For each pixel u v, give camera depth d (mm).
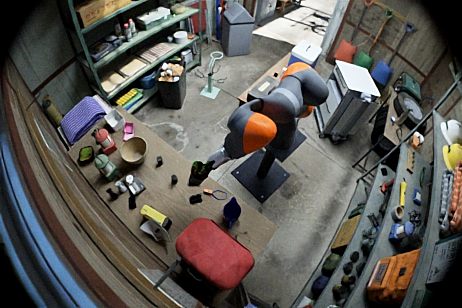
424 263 597
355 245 1483
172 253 1124
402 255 851
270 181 2251
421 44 1990
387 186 1695
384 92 3049
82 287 219
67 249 275
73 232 375
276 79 2376
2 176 270
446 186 760
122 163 1366
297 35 3845
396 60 2503
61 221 356
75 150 1376
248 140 740
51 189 441
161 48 2418
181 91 2447
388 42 2402
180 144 2398
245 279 1765
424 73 2247
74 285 214
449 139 971
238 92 2852
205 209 1271
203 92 2799
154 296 396
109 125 1499
